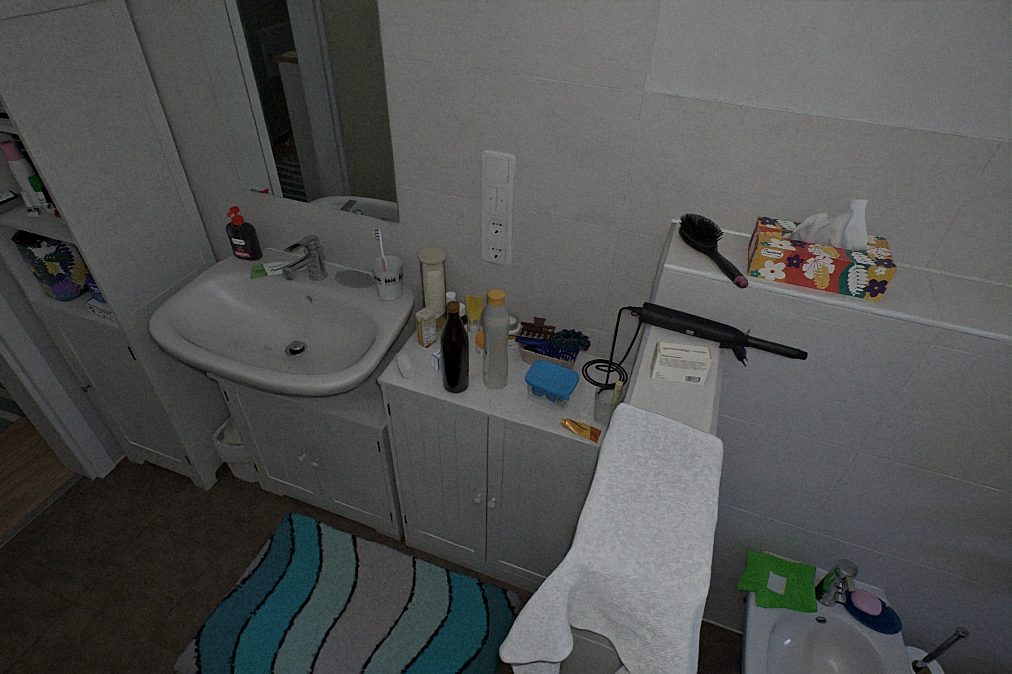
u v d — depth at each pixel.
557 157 1.235
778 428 1.233
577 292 1.431
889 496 1.238
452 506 1.691
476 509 1.645
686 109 1.086
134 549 1.902
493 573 1.846
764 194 1.130
